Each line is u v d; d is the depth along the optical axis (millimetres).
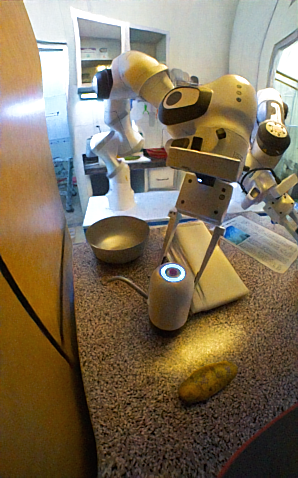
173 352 286
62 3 1060
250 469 66
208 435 171
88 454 202
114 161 820
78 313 349
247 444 73
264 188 442
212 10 1364
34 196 342
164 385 240
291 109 2877
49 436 134
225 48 1601
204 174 203
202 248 434
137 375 254
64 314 396
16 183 248
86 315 346
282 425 77
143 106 1806
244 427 174
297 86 2571
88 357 275
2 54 187
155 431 181
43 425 132
